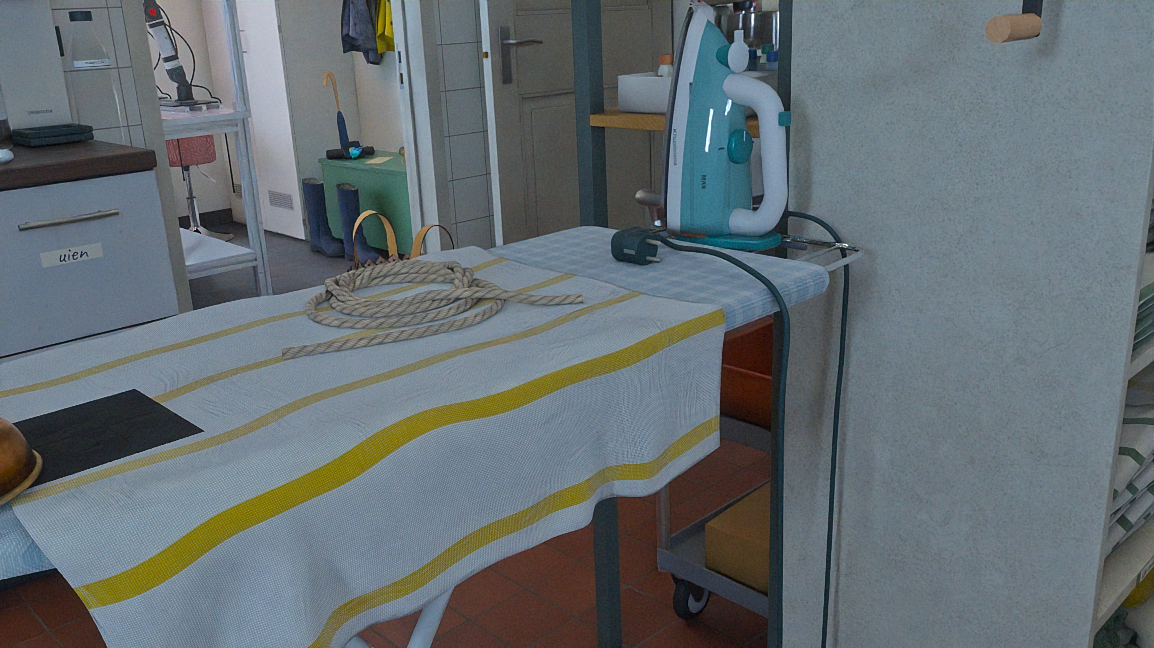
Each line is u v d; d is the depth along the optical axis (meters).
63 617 2.047
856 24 1.165
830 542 1.321
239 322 0.940
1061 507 1.126
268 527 0.616
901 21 1.125
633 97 1.532
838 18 1.179
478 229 3.539
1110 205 1.012
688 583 1.889
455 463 0.710
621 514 2.358
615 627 1.840
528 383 0.757
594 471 0.826
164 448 0.670
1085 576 1.125
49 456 0.664
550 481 0.791
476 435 0.723
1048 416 1.111
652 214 1.681
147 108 2.664
